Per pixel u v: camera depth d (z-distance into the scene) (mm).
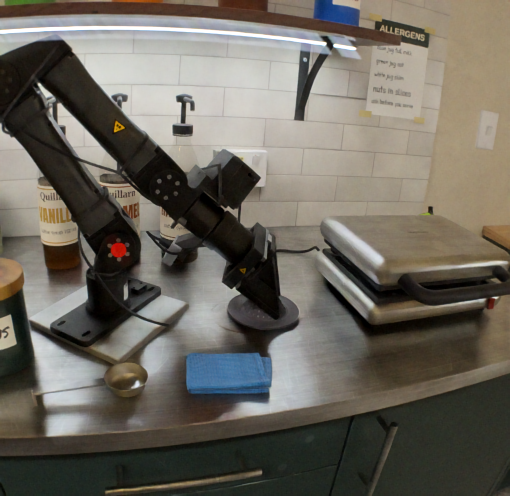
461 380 588
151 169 563
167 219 812
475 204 1282
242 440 555
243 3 729
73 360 547
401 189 1161
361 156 1088
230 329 656
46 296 690
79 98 498
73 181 534
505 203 1323
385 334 671
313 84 980
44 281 736
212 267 850
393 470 701
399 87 1042
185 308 687
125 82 860
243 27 792
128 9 635
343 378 564
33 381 496
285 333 657
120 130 531
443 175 1202
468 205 1274
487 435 768
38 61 449
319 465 627
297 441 588
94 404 477
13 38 751
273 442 574
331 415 527
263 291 653
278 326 659
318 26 734
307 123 1013
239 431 491
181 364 567
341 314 721
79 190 541
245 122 970
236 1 729
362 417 609
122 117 528
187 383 521
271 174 1037
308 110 1001
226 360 566
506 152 1244
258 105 963
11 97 453
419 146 1127
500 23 1064
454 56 1065
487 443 784
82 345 557
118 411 472
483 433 758
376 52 988
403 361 605
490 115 1162
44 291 704
